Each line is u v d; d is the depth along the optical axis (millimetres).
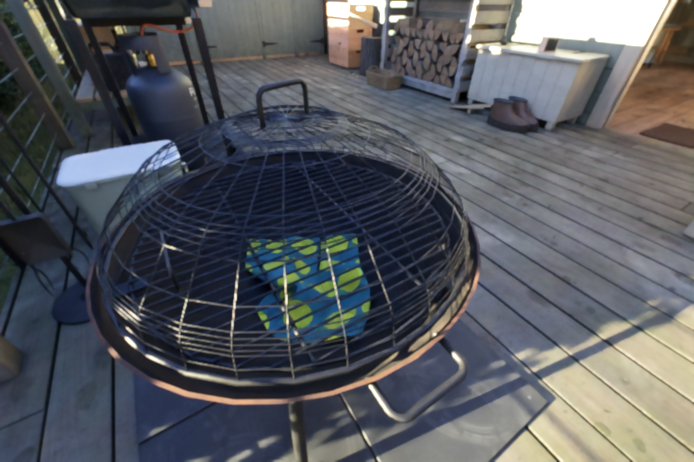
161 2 1042
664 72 3940
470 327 837
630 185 1498
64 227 1171
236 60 4231
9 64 1471
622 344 802
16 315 849
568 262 1051
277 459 588
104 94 1078
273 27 4239
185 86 1250
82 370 728
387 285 580
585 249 1107
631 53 1874
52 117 1652
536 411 662
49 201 1316
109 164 975
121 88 1985
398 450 602
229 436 617
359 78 3411
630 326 847
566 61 1888
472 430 631
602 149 1857
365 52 3374
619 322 857
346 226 721
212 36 3924
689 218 1276
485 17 2285
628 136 2026
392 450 602
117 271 443
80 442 611
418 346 343
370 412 656
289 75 3490
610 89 2014
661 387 713
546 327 841
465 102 2669
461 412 659
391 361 335
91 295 377
